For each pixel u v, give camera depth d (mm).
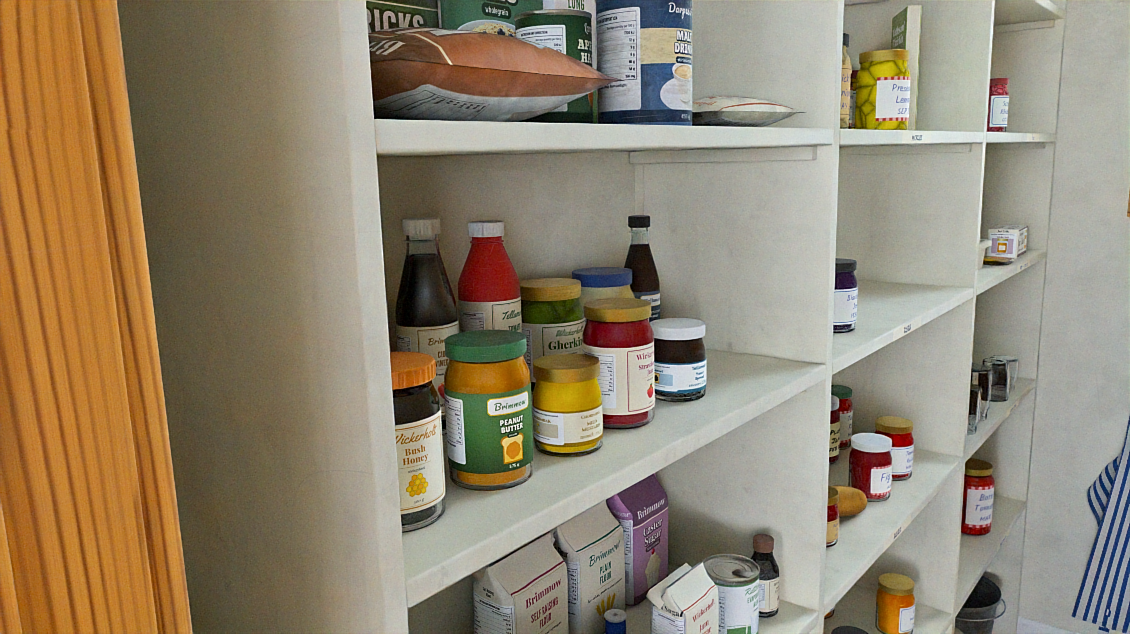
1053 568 2358
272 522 619
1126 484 2149
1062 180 2192
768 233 1123
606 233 1203
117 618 317
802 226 1092
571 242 1143
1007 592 2424
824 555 1163
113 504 312
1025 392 2188
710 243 1180
